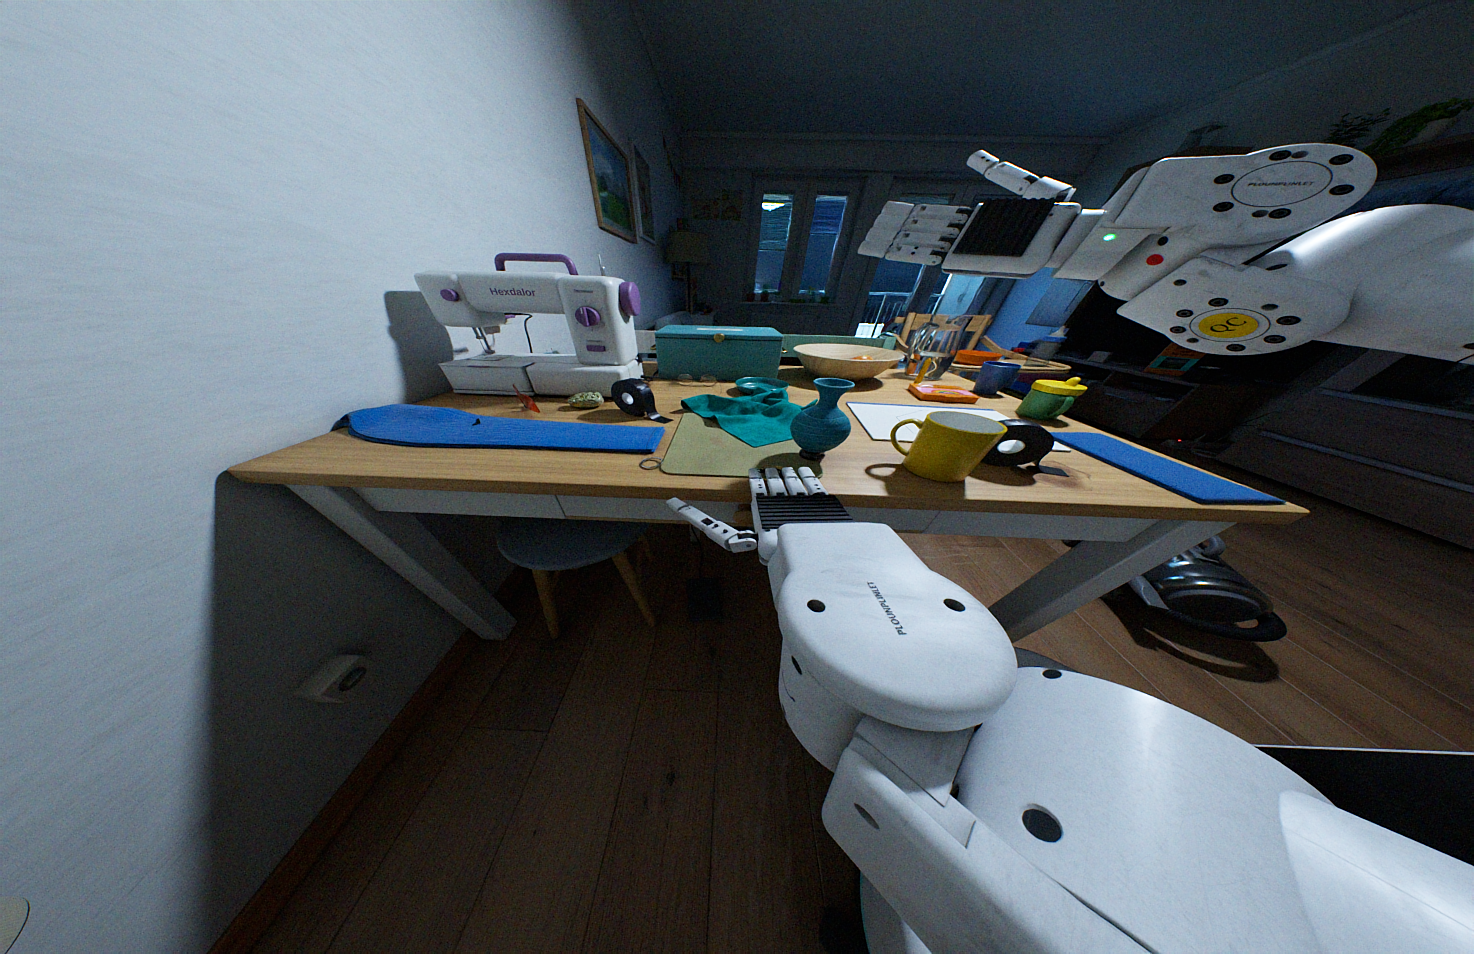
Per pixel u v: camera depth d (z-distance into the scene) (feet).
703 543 3.830
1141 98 7.457
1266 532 4.274
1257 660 2.730
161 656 1.191
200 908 1.325
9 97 0.887
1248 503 1.250
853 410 2.096
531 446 1.504
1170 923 0.212
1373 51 5.457
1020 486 1.322
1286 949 0.202
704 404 2.012
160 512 1.169
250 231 1.340
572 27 3.619
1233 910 0.215
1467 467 4.000
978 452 1.206
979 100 7.698
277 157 1.403
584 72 3.944
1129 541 1.549
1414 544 4.130
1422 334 0.648
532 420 1.780
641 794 1.916
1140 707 0.338
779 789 1.950
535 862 1.681
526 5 2.868
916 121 8.698
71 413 0.999
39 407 0.952
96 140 1.010
